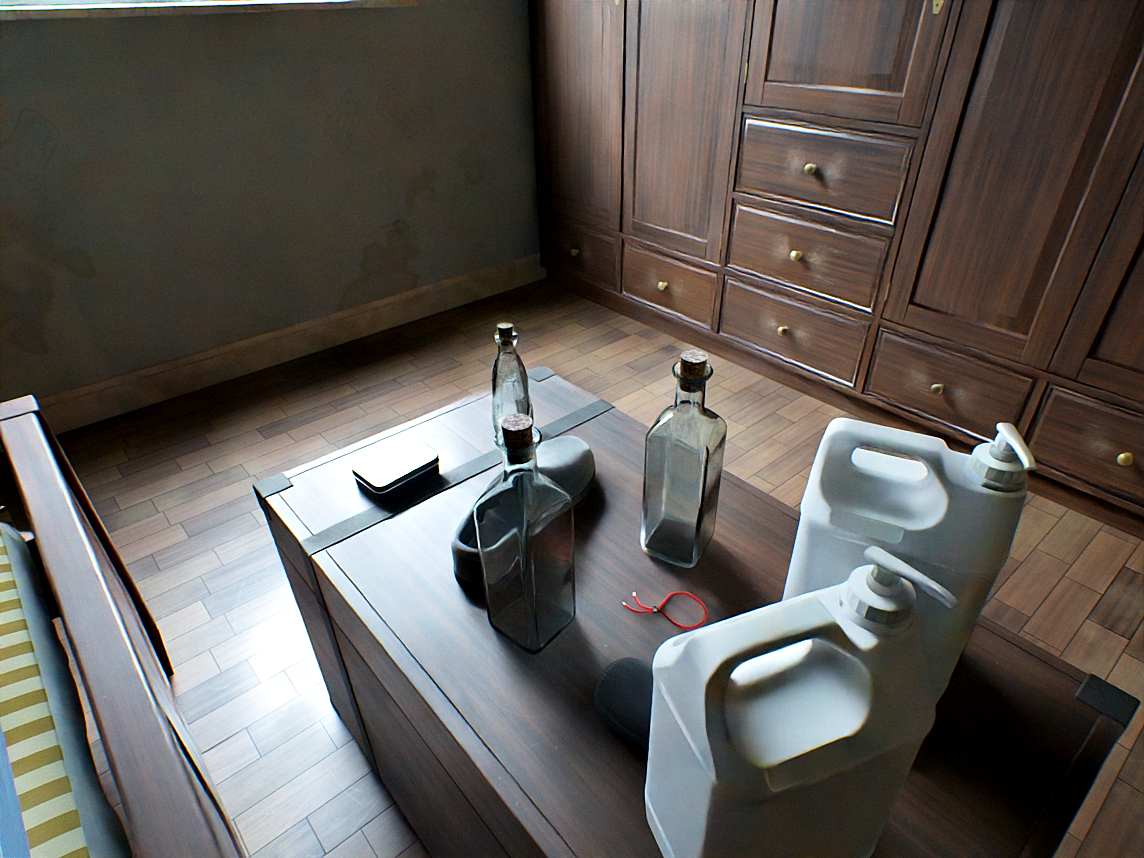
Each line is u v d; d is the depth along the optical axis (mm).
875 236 1660
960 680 655
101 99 1671
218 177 1900
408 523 850
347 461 959
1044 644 1274
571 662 676
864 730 395
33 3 1573
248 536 1543
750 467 1732
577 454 880
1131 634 1292
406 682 671
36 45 1560
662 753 467
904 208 1582
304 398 2041
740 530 832
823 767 386
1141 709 1164
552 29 2199
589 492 896
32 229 1688
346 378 2138
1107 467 1473
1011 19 1307
